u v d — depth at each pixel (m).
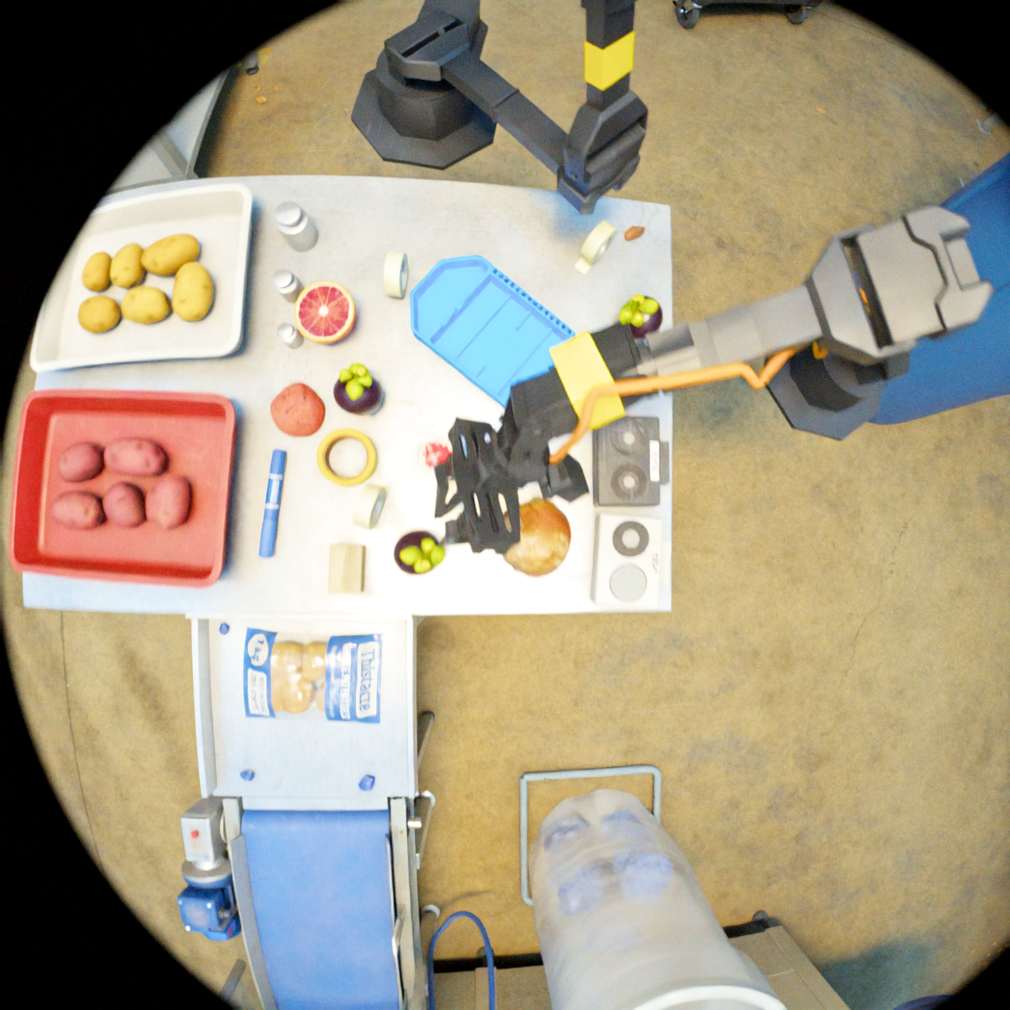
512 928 1.432
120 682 1.249
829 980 1.628
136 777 1.249
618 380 0.399
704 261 1.565
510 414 0.464
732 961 0.927
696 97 1.573
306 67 1.345
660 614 1.524
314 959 0.944
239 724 0.946
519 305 0.678
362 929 0.965
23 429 0.516
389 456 0.650
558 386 0.406
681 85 1.564
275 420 0.607
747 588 1.575
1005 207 0.886
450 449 0.620
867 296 0.389
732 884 1.558
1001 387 1.175
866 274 0.371
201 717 0.896
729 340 0.390
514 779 1.441
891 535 1.672
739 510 1.573
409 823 1.016
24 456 0.524
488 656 1.433
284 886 0.940
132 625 1.259
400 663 1.005
